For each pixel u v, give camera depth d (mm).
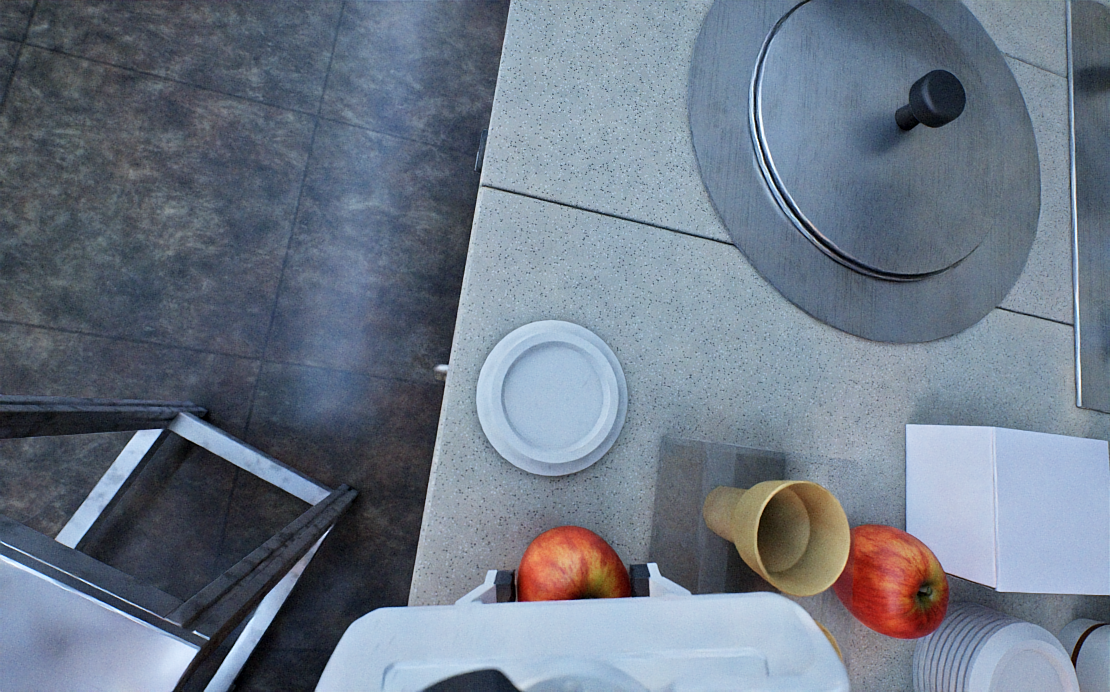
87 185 1058
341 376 1131
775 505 303
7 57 1051
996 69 447
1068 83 472
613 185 348
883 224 377
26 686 346
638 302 342
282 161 1156
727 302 358
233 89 1150
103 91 1086
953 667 334
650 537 324
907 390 387
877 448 374
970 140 405
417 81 1255
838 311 376
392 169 1214
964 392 400
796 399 362
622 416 322
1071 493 329
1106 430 431
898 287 392
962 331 407
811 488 272
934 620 299
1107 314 443
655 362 340
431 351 1184
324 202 1167
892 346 388
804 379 366
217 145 1127
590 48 357
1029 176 441
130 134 1089
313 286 1140
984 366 408
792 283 369
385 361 1157
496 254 322
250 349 1094
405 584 1111
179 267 1080
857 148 373
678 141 365
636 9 370
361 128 1208
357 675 182
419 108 1248
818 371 369
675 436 337
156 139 1099
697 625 199
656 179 357
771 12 395
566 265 333
